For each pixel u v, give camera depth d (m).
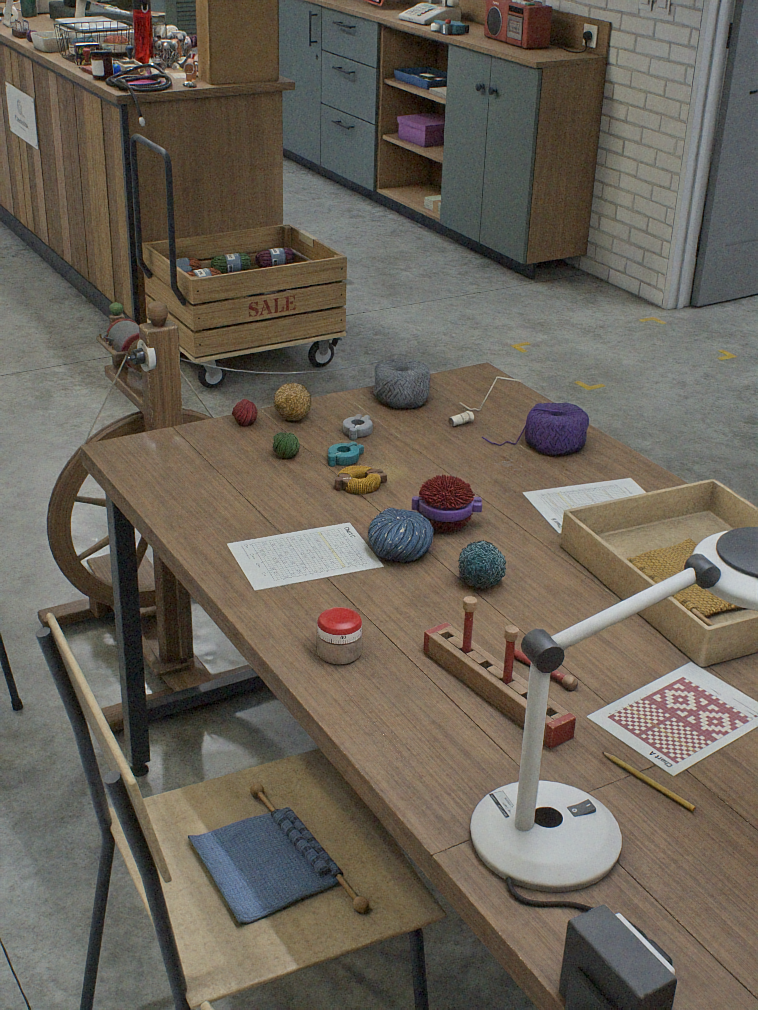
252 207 4.792
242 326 4.386
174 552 2.072
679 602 1.937
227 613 1.923
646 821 1.556
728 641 1.832
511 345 4.924
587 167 5.476
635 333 5.074
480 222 5.722
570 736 1.684
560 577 2.039
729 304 5.401
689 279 5.312
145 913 2.390
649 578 1.917
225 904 1.809
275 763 2.074
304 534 2.132
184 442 2.421
